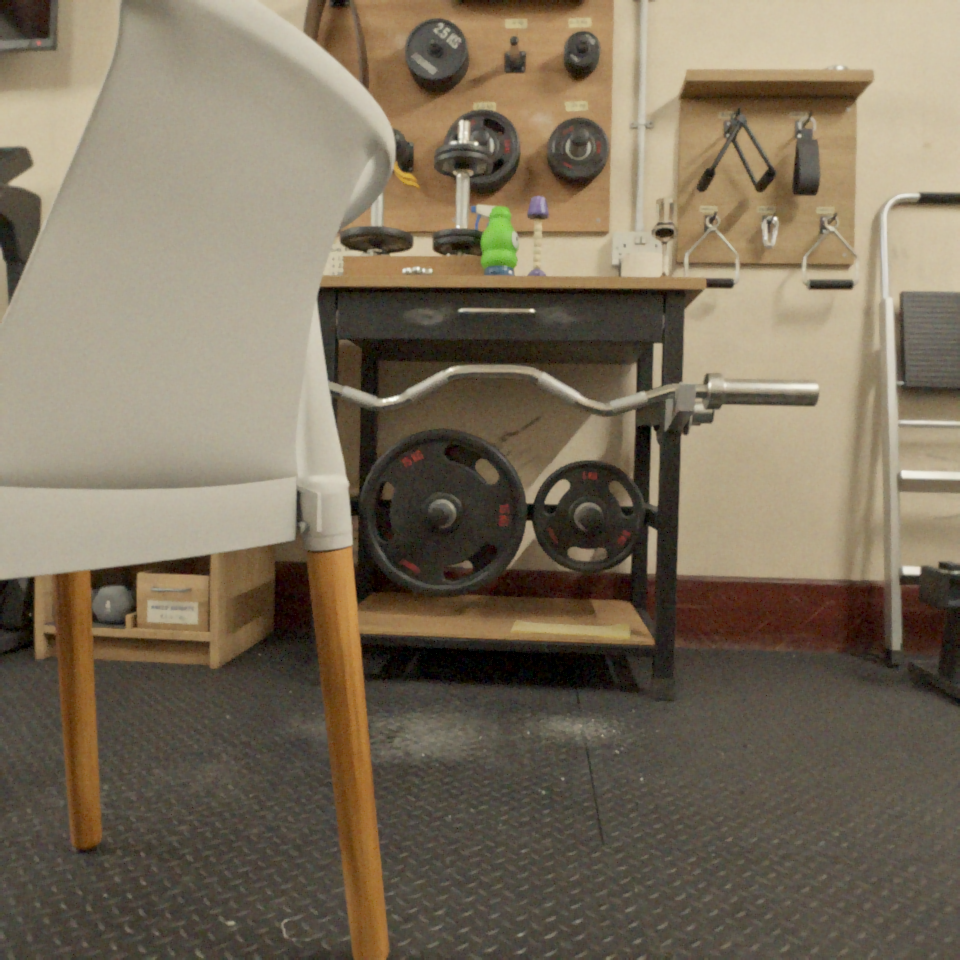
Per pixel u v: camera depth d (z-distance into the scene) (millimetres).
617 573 2138
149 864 933
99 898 856
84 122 2241
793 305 2102
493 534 1790
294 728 1420
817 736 1433
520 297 1636
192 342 524
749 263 2095
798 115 2070
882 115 2070
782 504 2118
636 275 1791
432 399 2184
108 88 419
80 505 495
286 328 610
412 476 1801
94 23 2231
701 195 2095
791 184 2076
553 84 2118
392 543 1809
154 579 1817
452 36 2057
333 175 581
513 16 2121
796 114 2070
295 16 2186
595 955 781
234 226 518
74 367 463
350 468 2206
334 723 724
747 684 1768
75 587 903
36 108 2251
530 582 2145
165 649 1835
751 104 2079
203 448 562
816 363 2101
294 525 706
